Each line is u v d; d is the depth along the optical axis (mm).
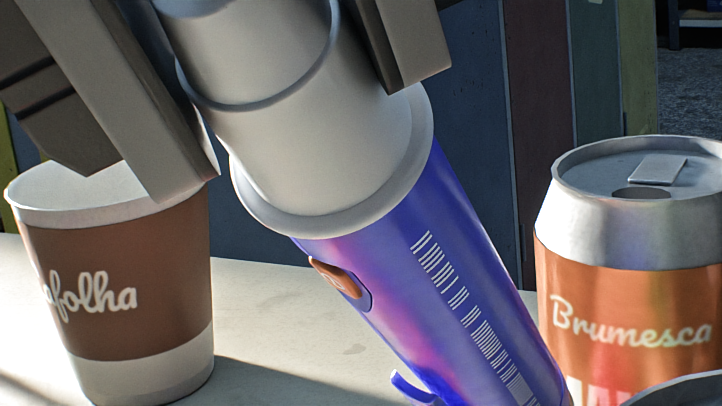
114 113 95
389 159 116
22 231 415
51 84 95
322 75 102
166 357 427
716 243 271
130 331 416
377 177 116
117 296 409
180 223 413
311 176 112
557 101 1802
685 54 3923
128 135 98
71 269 405
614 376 285
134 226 400
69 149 102
